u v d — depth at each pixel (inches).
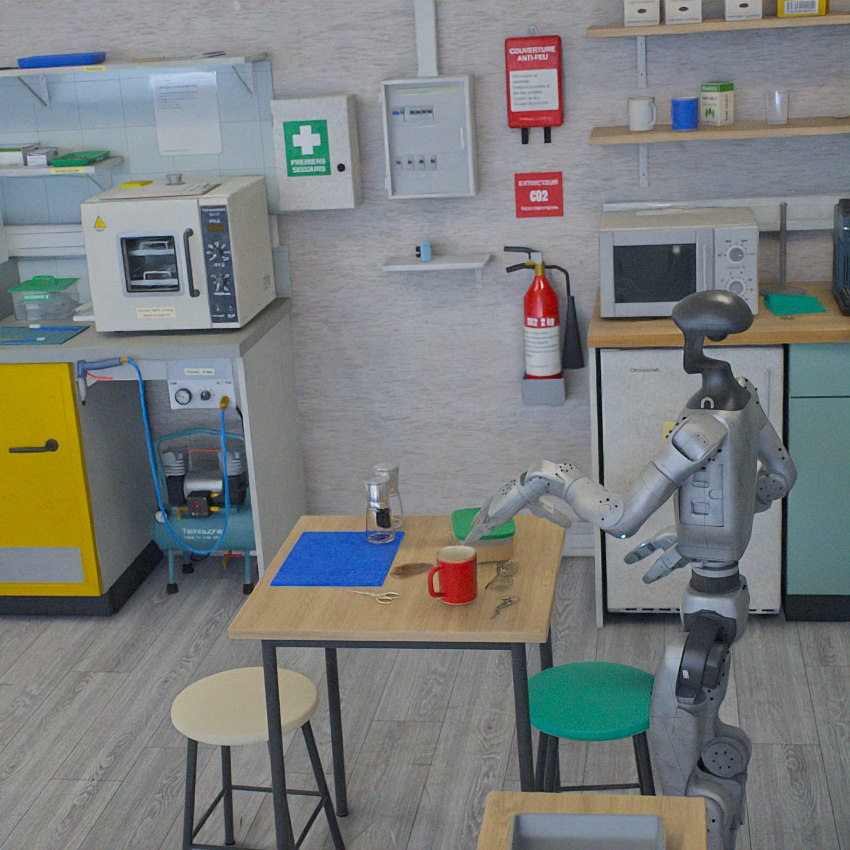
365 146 183.80
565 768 143.55
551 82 176.42
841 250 165.93
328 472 198.12
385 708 157.56
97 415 180.63
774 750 144.30
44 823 140.00
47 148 185.97
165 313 172.68
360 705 158.57
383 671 165.93
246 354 170.55
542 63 175.87
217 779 145.72
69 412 174.05
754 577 168.35
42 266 195.19
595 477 167.53
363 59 180.54
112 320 174.01
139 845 135.38
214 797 142.53
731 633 107.01
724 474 101.97
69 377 172.71
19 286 187.89
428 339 190.21
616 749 146.38
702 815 59.77
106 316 173.97
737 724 149.59
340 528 127.68
